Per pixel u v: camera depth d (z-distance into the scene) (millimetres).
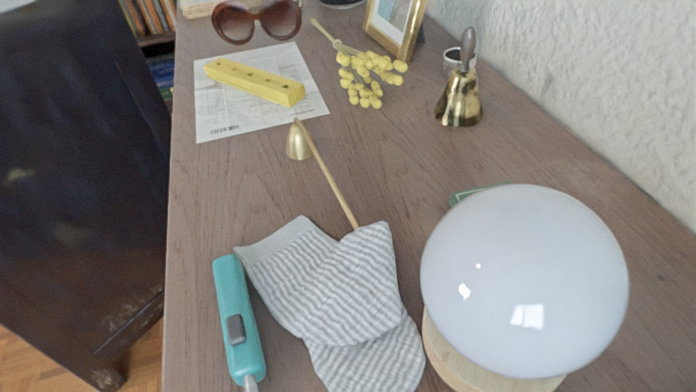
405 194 394
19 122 677
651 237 339
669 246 331
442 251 210
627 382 258
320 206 390
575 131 472
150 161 915
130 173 885
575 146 430
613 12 383
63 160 759
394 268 299
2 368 1152
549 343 180
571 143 434
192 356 290
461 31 661
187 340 299
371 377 266
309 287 309
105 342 996
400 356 274
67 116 736
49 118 713
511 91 516
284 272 331
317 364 275
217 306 318
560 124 460
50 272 817
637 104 384
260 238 366
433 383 266
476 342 196
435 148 443
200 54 657
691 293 299
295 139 431
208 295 326
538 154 424
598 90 425
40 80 680
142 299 1046
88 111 763
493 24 572
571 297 176
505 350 189
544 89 505
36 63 666
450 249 206
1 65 628
